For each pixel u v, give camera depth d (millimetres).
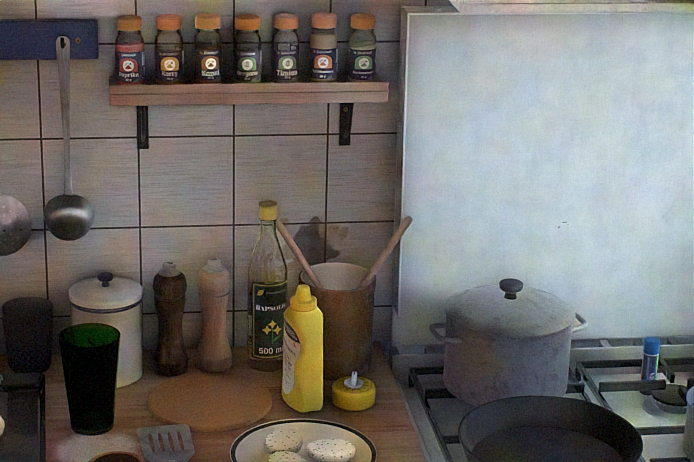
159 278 2519
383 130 2584
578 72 2536
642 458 2348
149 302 2629
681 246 2655
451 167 2556
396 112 2576
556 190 2593
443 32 2485
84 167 2536
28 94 2483
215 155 2559
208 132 2544
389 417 2449
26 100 2486
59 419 2416
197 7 2473
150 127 2528
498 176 2572
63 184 2540
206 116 2535
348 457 2291
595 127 2569
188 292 2633
